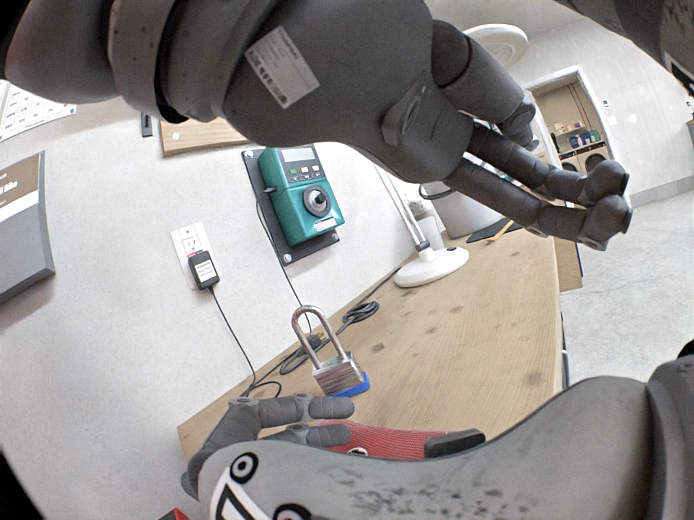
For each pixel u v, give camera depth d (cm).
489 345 25.5
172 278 33.1
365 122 5.6
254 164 51.1
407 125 6.8
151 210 31.4
